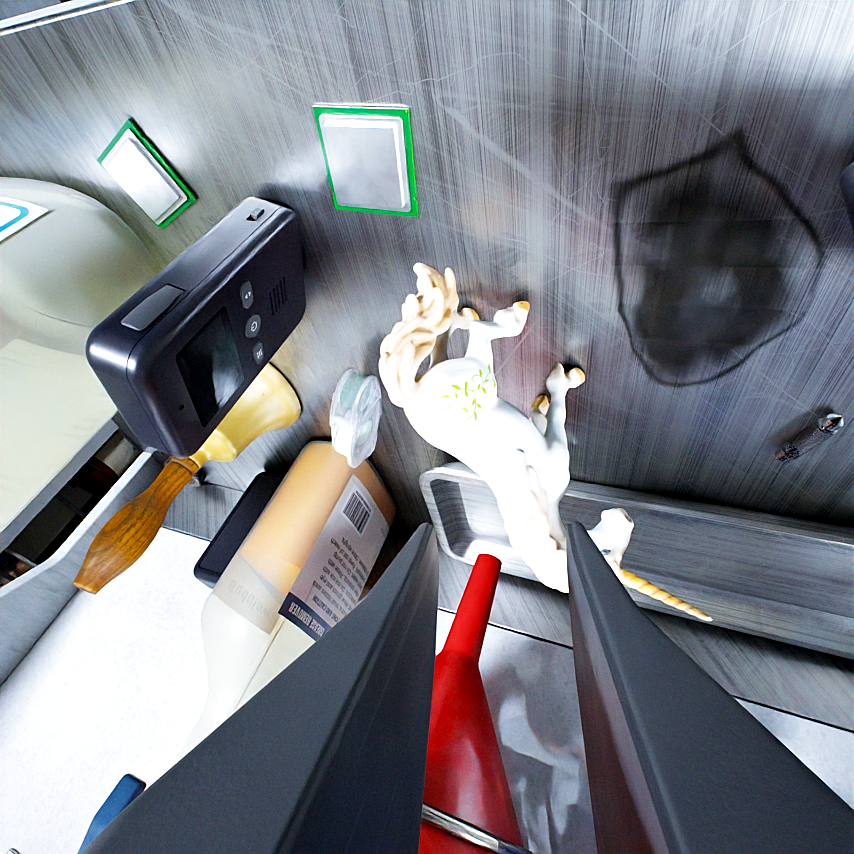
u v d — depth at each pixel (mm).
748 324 184
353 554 346
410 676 80
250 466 452
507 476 192
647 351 208
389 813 69
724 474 248
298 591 298
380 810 66
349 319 257
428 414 178
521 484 188
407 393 176
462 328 224
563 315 210
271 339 233
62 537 5779
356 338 267
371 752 63
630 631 65
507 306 216
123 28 181
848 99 128
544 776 305
